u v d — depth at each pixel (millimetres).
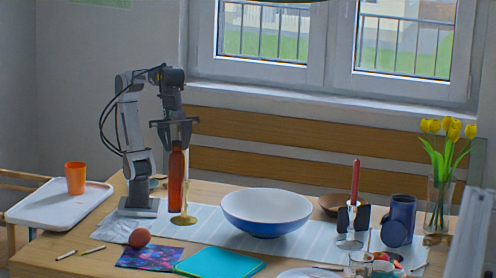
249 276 2648
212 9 3758
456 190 3585
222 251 2785
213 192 3268
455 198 3595
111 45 3838
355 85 3687
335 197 3191
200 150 3835
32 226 2881
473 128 2880
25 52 3850
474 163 3532
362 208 2967
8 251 2983
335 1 3631
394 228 2862
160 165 3936
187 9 3796
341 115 3655
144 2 3743
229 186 3331
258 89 3742
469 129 2884
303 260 2773
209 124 3790
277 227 2801
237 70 3804
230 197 2998
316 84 3730
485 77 3454
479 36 3514
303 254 2810
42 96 3998
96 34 3842
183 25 3775
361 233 2978
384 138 3605
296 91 3739
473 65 3553
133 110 3032
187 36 3842
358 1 3615
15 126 3850
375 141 3619
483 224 754
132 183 3032
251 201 3045
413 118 3578
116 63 3855
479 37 3515
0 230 3264
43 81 3976
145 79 2876
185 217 3000
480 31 3507
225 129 3777
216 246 2841
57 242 2808
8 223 2949
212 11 3760
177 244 2841
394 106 3597
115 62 3855
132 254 2749
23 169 3967
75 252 2742
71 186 3124
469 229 743
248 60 3792
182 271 2648
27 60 3876
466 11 3481
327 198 3178
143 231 2776
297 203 3012
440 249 2884
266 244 2869
